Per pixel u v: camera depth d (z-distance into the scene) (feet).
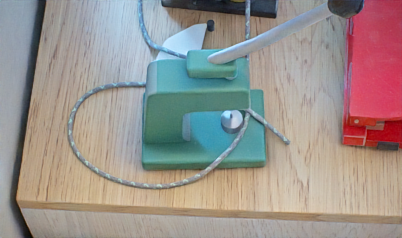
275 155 3.706
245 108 3.473
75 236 3.916
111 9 4.007
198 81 3.397
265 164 3.671
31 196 3.664
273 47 3.907
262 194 3.640
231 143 3.667
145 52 3.915
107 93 3.841
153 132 3.612
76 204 3.657
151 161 3.647
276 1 3.952
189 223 3.740
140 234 3.858
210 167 3.630
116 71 3.882
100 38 3.949
